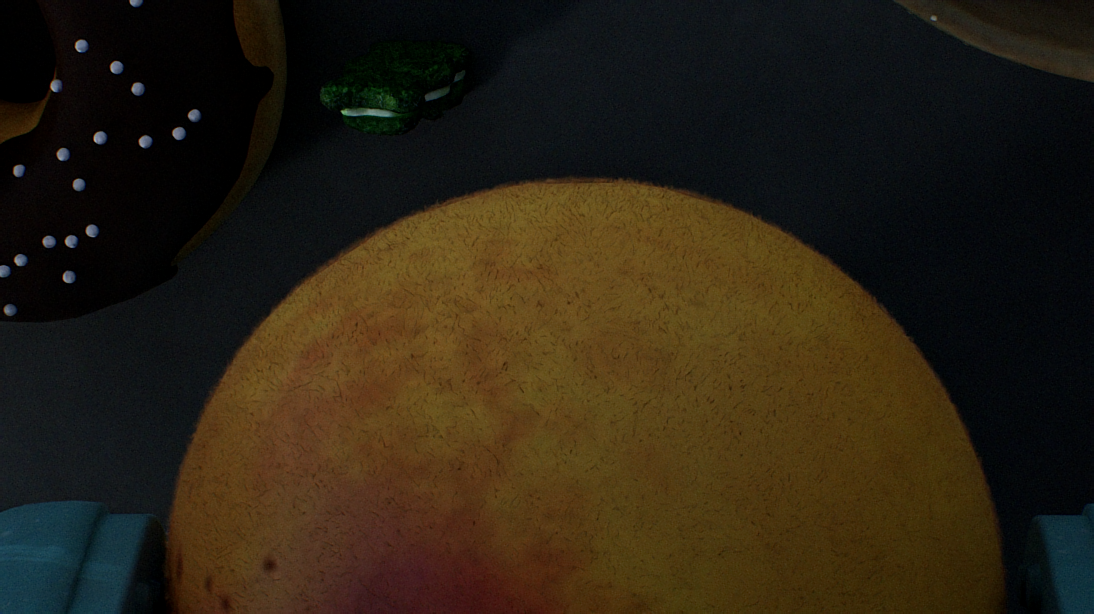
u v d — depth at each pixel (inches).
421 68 20.54
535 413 7.07
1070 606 7.40
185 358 22.69
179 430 22.93
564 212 7.57
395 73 20.47
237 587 7.34
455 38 21.06
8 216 20.76
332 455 7.21
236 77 20.34
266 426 7.37
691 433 7.09
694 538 7.01
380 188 21.67
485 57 21.04
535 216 7.57
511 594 6.97
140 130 20.28
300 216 21.95
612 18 20.65
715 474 7.07
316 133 21.67
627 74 20.76
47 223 20.71
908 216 20.49
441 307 7.30
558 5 20.74
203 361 22.65
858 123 20.36
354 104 20.31
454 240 7.51
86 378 23.03
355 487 7.14
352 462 7.17
